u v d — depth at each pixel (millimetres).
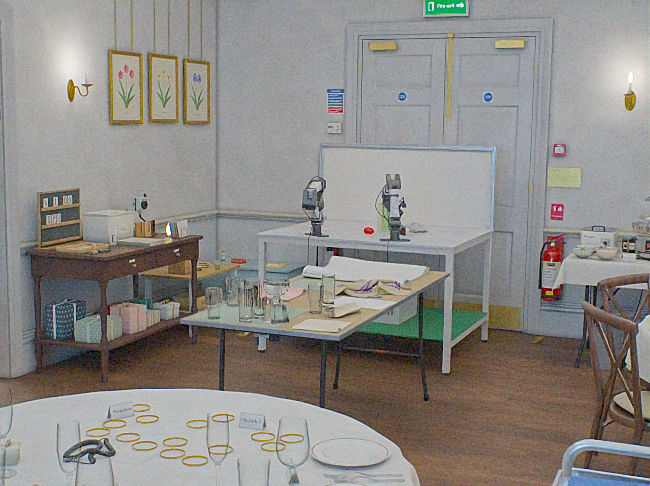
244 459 2477
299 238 6446
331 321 4161
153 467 2410
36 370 6073
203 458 2481
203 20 7924
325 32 7773
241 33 8062
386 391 5775
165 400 2982
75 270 5862
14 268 5897
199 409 2896
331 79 7801
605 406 4654
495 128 7343
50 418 2790
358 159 7377
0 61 5696
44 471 2374
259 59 8027
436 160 7124
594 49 6990
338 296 4780
